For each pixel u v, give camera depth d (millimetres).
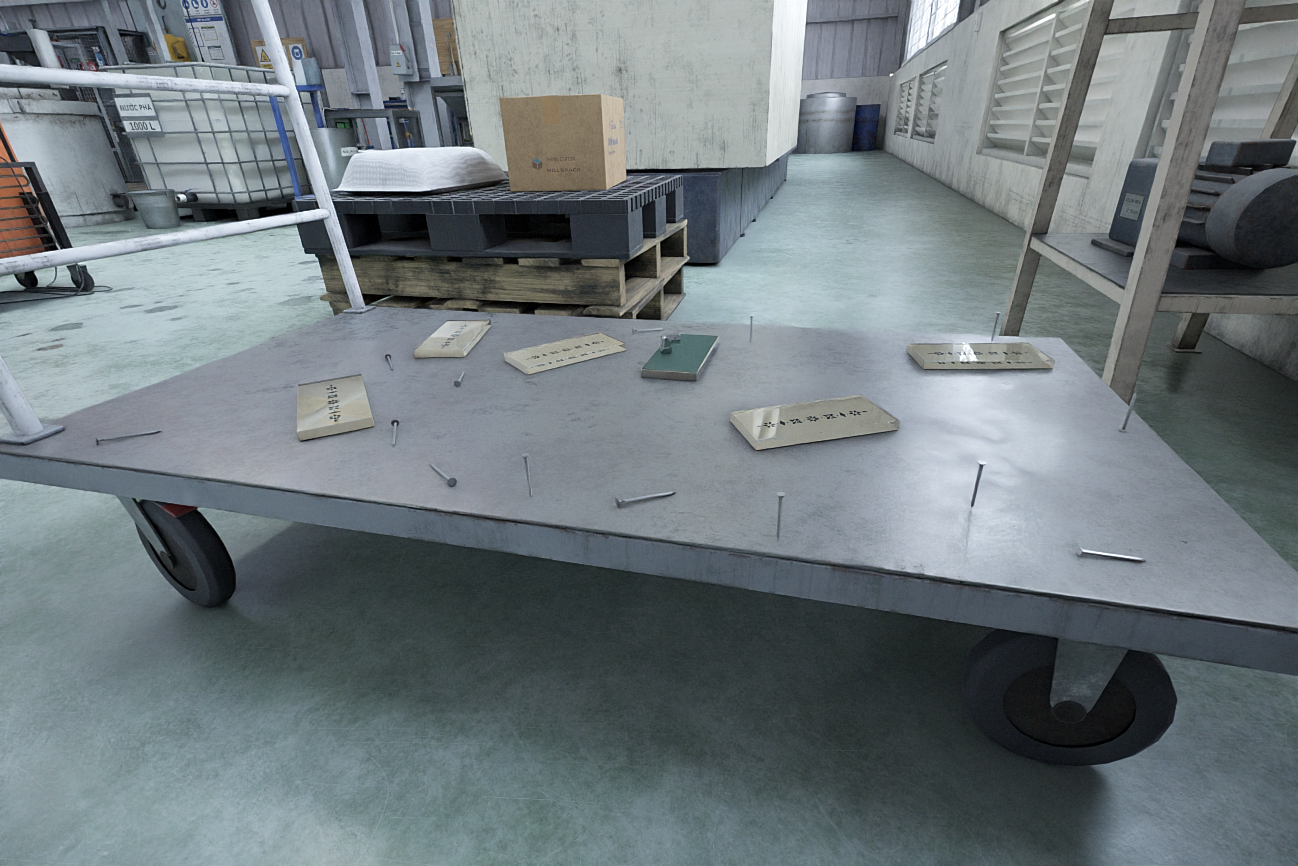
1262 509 1072
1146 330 1143
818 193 5954
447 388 955
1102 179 2709
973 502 619
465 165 2000
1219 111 2118
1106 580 522
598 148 1818
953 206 4764
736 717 724
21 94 4664
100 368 1909
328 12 8535
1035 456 713
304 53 8665
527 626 866
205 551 842
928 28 8853
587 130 1801
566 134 1811
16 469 813
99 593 961
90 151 5036
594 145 1816
